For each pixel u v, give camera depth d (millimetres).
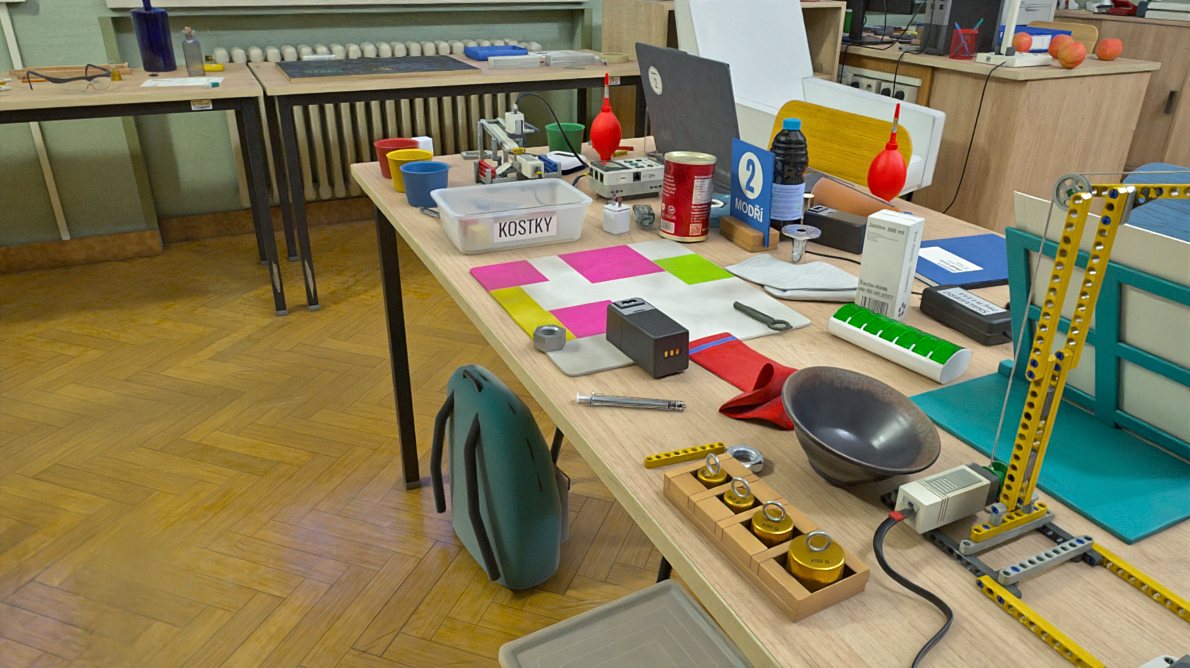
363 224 3522
